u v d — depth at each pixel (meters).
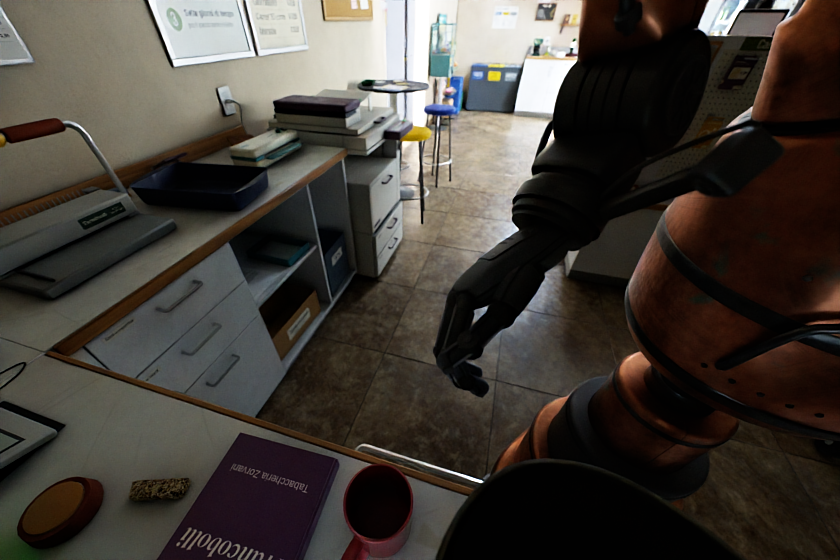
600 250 2.078
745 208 0.350
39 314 0.715
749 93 1.605
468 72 6.346
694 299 0.411
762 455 1.370
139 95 1.229
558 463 0.196
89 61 1.067
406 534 0.375
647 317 0.495
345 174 1.901
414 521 0.424
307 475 0.443
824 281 0.306
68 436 0.507
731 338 0.384
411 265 2.414
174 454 0.487
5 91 0.906
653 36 0.175
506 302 0.196
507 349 1.803
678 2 0.166
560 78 5.576
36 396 0.560
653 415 0.607
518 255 0.205
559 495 0.214
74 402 0.552
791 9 3.299
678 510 0.177
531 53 5.610
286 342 1.596
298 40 1.996
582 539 0.235
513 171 3.919
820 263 0.304
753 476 1.306
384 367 1.706
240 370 1.213
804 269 0.314
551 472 0.200
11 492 0.447
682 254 0.425
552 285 2.240
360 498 0.427
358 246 2.098
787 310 0.333
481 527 0.220
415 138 2.403
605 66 0.199
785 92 0.310
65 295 0.764
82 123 1.083
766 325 0.349
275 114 1.771
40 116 0.984
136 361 0.817
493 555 0.272
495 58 6.079
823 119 0.295
